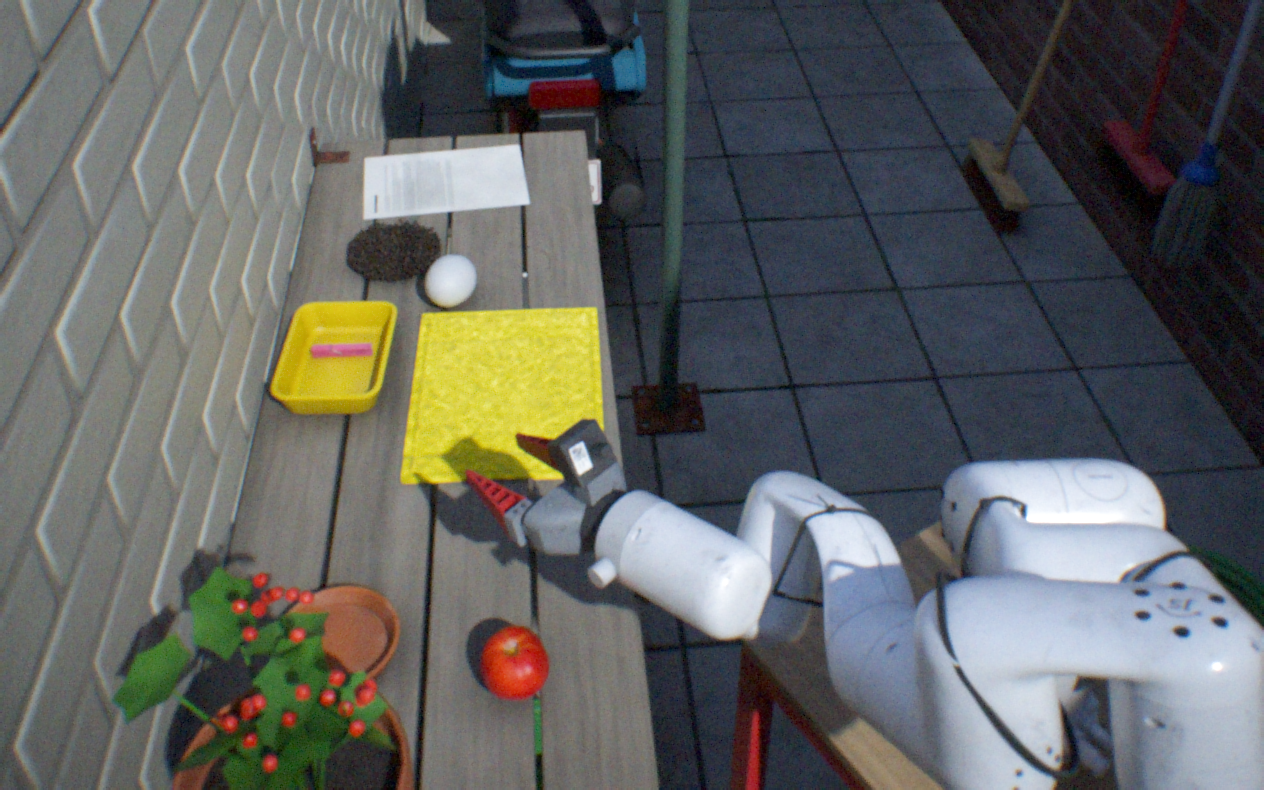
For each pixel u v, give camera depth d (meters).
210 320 1.266
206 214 1.267
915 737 0.781
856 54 3.826
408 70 3.365
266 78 1.584
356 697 0.776
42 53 0.869
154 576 1.056
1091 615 0.717
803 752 1.896
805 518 0.929
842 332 2.722
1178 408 2.524
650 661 2.030
